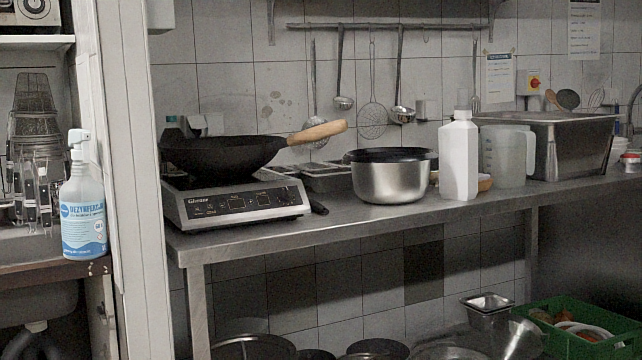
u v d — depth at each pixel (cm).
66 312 141.3
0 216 168.9
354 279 236.5
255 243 137.3
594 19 276.9
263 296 219.7
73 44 160.0
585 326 232.8
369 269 239.1
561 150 188.5
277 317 223.4
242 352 176.6
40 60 177.7
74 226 130.1
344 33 221.1
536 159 193.4
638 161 201.5
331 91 221.7
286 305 224.5
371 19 225.4
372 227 150.9
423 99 240.4
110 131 123.1
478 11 247.1
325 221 151.2
